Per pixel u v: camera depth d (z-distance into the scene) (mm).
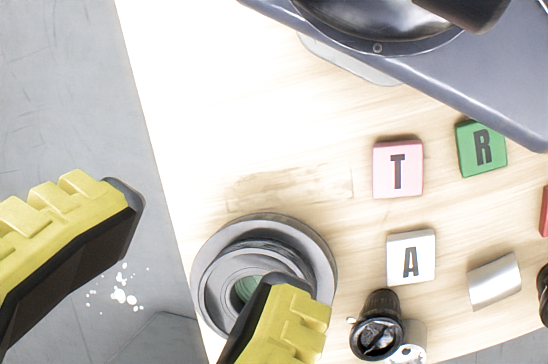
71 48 1444
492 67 213
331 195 424
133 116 1381
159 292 1372
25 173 1521
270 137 444
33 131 1503
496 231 365
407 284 397
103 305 1441
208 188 467
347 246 419
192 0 466
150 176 1369
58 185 141
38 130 1496
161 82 480
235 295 400
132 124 1383
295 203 437
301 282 126
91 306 1457
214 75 461
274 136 443
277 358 100
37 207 131
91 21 1418
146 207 1377
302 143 433
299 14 250
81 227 126
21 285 105
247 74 450
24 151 1519
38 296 110
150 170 1369
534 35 203
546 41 200
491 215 367
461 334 373
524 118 206
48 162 1488
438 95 227
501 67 211
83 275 131
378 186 392
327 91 424
